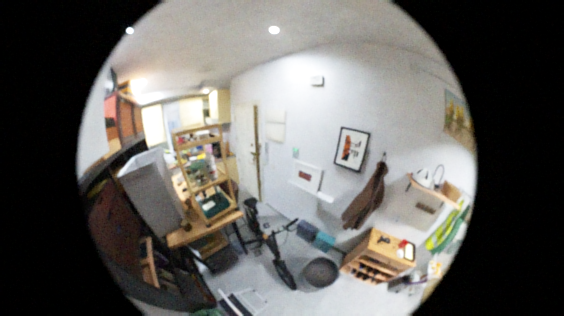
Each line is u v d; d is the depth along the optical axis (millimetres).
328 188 1318
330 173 1244
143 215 467
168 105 1950
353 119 888
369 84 653
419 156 502
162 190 597
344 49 632
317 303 734
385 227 851
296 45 820
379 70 524
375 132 778
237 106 2123
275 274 1195
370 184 829
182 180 1423
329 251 1475
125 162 438
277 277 1152
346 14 219
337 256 1365
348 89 809
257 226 1415
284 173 1789
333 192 1282
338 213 1301
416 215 550
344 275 1040
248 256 1438
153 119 1594
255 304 757
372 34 300
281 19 417
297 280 1010
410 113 475
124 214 267
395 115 591
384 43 319
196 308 362
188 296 349
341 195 1213
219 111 2185
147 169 477
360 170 947
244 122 2029
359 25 275
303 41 724
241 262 1331
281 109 1415
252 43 775
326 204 1402
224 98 2146
